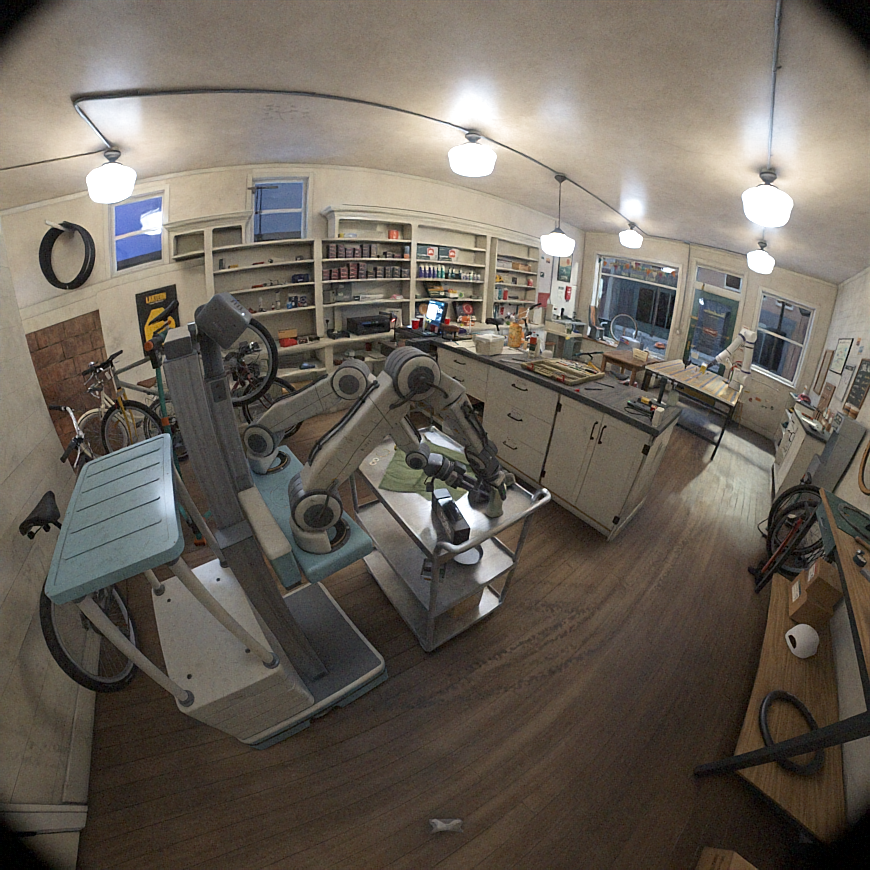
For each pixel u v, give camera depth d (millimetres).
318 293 3120
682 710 752
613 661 1103
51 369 1628
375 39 737
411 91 1286
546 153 2136
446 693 1052
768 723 428
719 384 3137
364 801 580
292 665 927
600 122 1315
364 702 990
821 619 624
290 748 732
